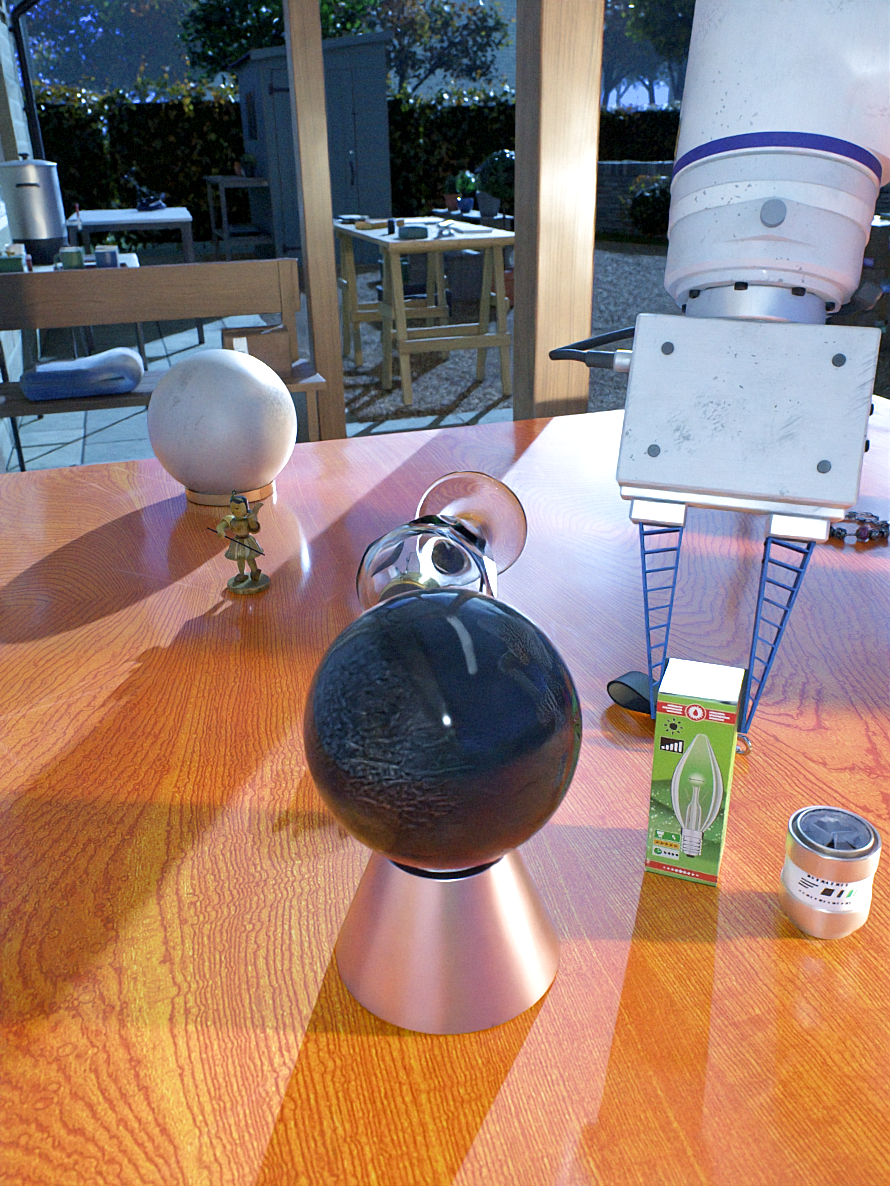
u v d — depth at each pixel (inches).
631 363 19.17
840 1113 15.43
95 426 180.63
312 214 131.80
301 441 139.61
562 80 56.68
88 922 19.60
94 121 462.09
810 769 23.77
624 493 19.93
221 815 22.64
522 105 59.02
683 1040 16.72
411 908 16.85
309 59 124.68
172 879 20.69
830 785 23.17
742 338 18.65
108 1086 16.17
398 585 27.04
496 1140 15.13
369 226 202.86
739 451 18.64
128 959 18.68
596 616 31.67
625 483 19.35
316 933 19.17
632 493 19.89
